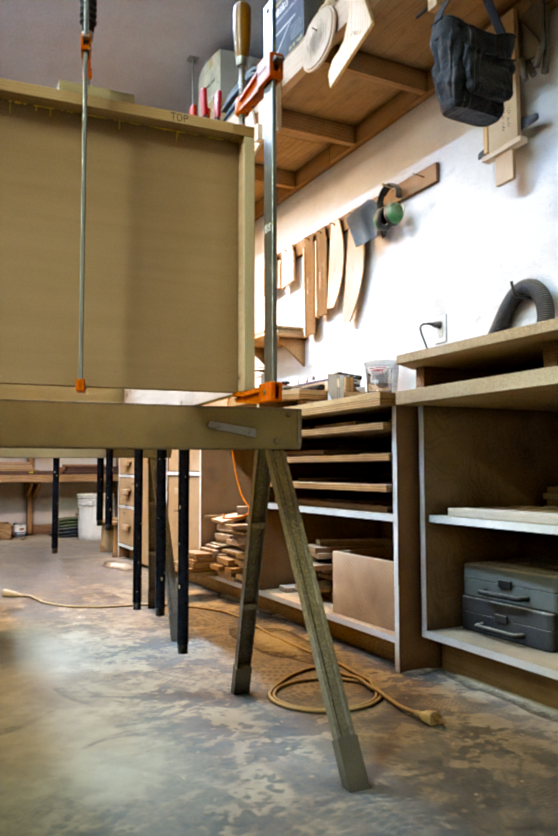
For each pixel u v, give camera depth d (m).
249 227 1.263
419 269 3.122
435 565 2.072
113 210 1.201
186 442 1.502
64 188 1.172
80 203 1.181
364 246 3.507
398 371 3.234
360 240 3.337
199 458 3.495
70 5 3.547
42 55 3.975
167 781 1.342
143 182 1.224
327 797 1.275
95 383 1.171
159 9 3.580
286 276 4.097
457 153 2.925
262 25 3.712
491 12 2.121
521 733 1.580
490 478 2.187
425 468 2.079
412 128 3.196
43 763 1.426
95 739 1.552
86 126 1.118
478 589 1.981
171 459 3.862
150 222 1.224
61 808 1.237
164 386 1.215
